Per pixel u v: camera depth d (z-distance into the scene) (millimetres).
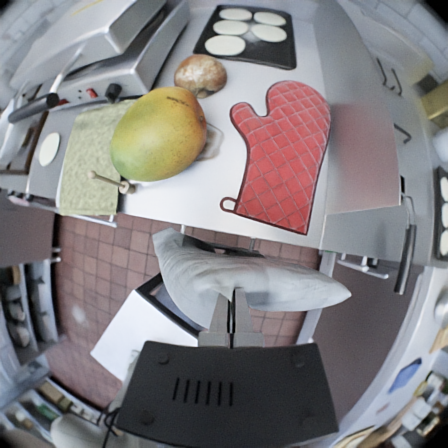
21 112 141
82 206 275
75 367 1250
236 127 269
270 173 255
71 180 277
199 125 205
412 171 257
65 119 310
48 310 1090
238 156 285
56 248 1218
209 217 286
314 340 811
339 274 784
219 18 292
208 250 397
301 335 967
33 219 889
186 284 160
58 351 1266
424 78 203
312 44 279
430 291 250
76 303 1244
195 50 276
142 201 293
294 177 253
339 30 164
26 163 302
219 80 255
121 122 185
